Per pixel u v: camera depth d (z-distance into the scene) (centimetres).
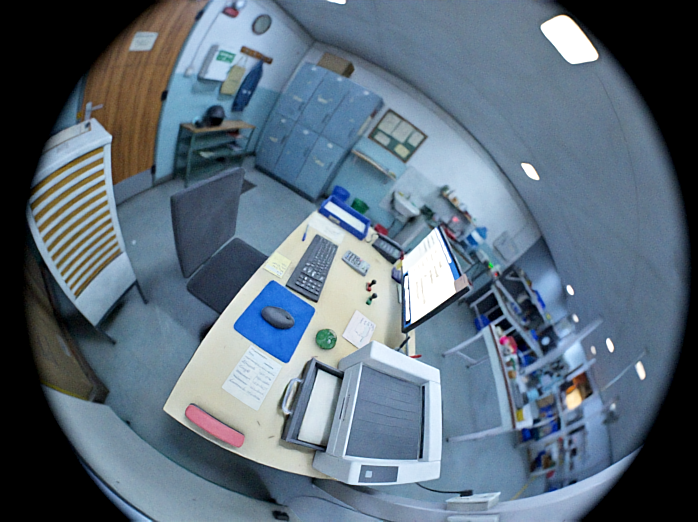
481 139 186.1
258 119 210.6
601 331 126.6
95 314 27.7
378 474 22.8
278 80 170.8
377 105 176.7
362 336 68.8
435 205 278.9
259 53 101.1
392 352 47.4
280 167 238.3
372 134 230.9
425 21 42.9
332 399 45.2
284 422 35.7
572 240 137.2
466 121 171.8
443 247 71.2
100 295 31.2
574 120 32.3
